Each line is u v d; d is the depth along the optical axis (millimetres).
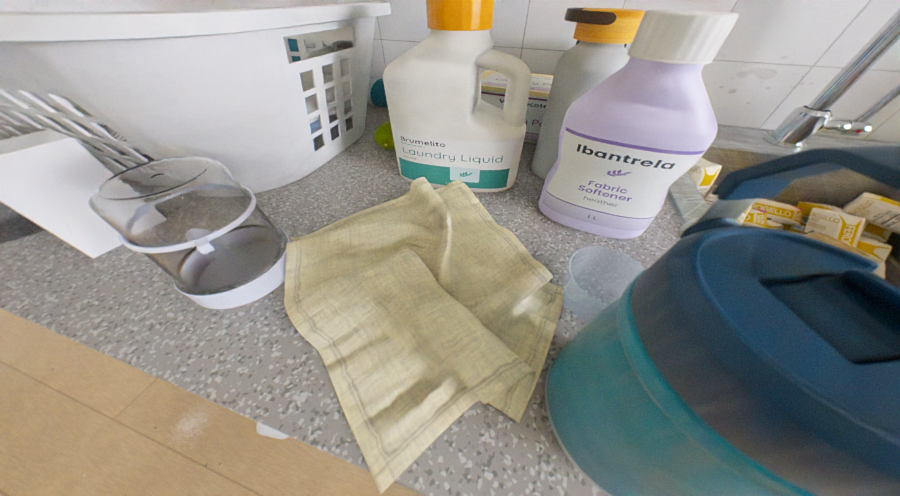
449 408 171
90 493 615
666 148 212
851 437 51
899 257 445
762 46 464
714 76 509
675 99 195
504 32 557
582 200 272
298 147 341
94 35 164
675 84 190
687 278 77
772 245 88
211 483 630
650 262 268
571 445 137
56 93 222
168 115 234
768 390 57
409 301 201
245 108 261
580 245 285
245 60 237
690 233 97
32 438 688
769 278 78
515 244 270
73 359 835
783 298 76
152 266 255
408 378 183
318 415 168
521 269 253
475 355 170
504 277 250
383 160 421
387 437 159
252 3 484
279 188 358
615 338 105
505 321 214
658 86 193
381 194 351
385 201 339
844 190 462
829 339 68
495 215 321
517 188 366
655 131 207
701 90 195
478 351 172
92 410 735
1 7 414
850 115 492
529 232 299
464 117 282
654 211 260
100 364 825
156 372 185
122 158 303
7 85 231
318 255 251
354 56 376
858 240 410
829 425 52
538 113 439
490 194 354
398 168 402
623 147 223
